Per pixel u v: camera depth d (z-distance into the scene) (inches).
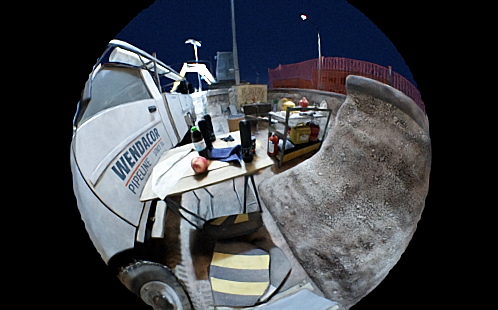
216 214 38.10
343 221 15.42
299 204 28.95
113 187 7.68
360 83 9.14
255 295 8.04
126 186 12.36
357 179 14.83
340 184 19.11
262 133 106.19
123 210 8.59
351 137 15.56
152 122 29.74
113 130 9.13
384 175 7.98
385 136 7.43
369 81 6.93
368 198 11.33
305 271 15.86
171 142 48.34
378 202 8.56
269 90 156.77
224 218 28.30
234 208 40.80
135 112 18.32
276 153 57.38
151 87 27.94
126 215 8.90
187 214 36.65
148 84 25.21
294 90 105.62
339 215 17.02
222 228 19.08
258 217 24.07
